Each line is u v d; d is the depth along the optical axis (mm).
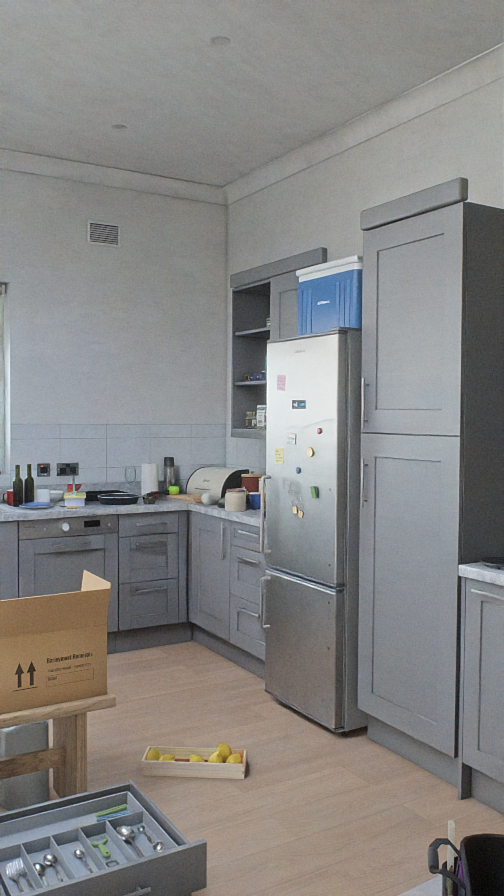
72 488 4739
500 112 3491
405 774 3166
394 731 3364
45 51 3459
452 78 3670
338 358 3412
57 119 4268
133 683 4225
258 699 4001
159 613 4844
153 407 5416
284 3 3043
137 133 4481
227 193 5592
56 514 4464
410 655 3192
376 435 3351
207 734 3556
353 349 3451
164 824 2413
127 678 4305
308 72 3663
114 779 3107
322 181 4662
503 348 3038
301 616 3675
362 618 3447
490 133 3543
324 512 3506
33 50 3449
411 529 3179
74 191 5075
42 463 5012
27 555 4406
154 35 3309
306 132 4450
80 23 3207
